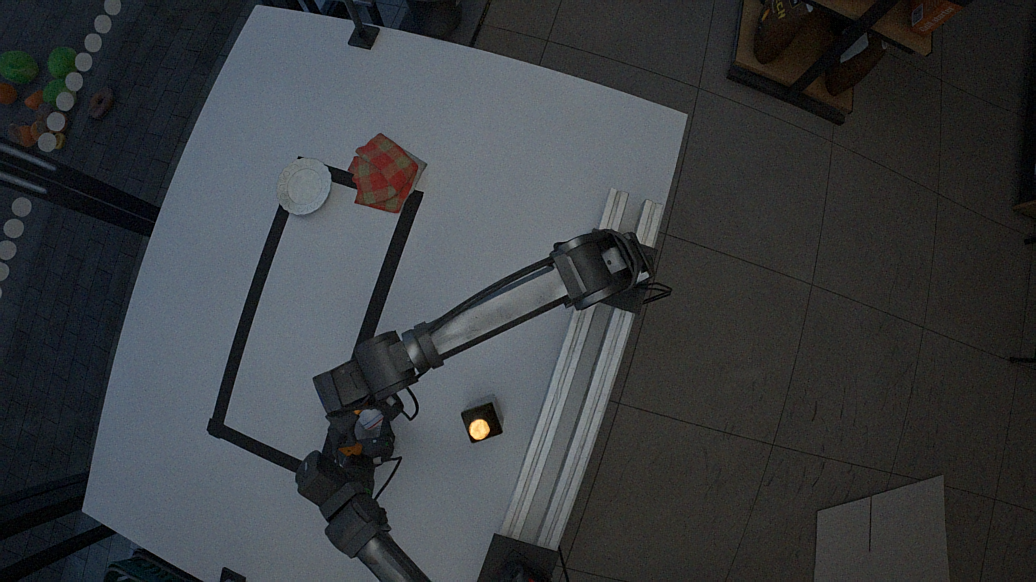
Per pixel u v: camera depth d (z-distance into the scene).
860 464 1.751
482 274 1.127
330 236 1.139
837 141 1.913
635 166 1.156
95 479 1.066
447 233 1.139
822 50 1.871
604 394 1.055
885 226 1.868
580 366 1.103
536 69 1.186
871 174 1.896
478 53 1.192
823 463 1.755
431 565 1.050
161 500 1.063
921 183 1.893
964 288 1.834
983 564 1.684
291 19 1.212
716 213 1.874
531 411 1.092
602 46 1.959
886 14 1.346
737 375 1.801
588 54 1.955
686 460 1.765
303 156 1.163
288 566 1.047
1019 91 1.956
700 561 1.716
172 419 1.088
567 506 1.027
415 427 1.088
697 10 1.985
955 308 1.824
